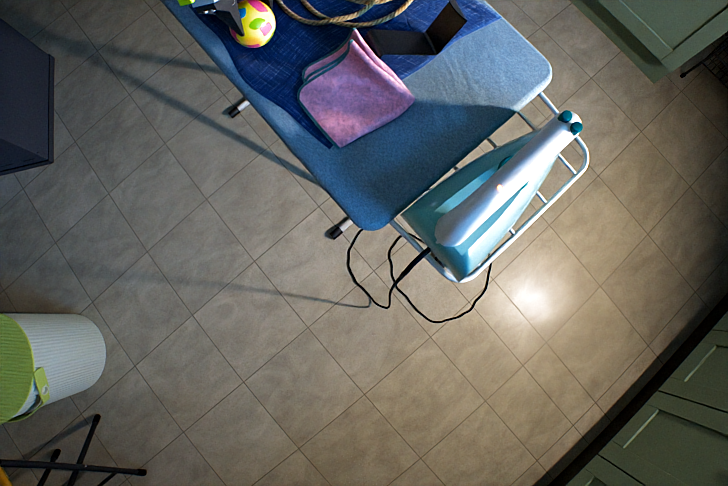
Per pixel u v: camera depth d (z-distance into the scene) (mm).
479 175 437
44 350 1029
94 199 1412
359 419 1287
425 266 1358
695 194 1382
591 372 1294
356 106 500
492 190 363
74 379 1156
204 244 1380
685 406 999
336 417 1289
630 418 1207
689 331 1307
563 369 1298
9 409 951
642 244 1357
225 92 1464
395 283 683
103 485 1258
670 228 1364
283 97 514
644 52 1393
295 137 505
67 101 1476
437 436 1274
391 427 1282
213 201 1402
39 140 1373
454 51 521
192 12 538
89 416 1294
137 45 1506
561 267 1350
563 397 1284
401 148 501
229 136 1437
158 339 1333
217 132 1440
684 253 1349
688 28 1156
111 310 1350
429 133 504
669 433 976
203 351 1326
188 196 1406
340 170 498
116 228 1394
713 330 1155
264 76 519
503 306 1334
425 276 1353
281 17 532
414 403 1292
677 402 1032
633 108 1436
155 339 1333
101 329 1340
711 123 1424
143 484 1258
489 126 505
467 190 434
